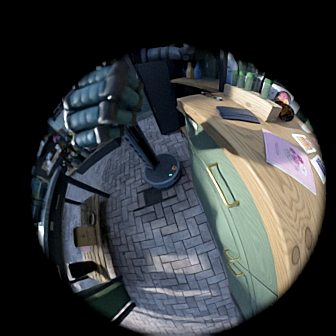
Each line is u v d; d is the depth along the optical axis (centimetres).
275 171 9.4
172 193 108.4
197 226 90.7
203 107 18.2
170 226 95.5
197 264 76.0
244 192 16.6
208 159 30.1
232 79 22.5
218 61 26.0
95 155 158.0
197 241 85.1
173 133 148.6
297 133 10.6
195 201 100.2
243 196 17.4
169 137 146.6
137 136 59.5
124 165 143.5
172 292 66.4
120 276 75.7
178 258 82.1
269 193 8.7
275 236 7.7
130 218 107.1
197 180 62.5
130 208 112.1
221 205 33.2
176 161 96.7
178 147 132.9
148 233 96.7
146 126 179.3
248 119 13.6
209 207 55.0
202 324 38.6
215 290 60.0
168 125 130.4
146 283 74.2
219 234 49.7
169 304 59.7
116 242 98.5
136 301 63.0
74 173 206.3
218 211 38.8
